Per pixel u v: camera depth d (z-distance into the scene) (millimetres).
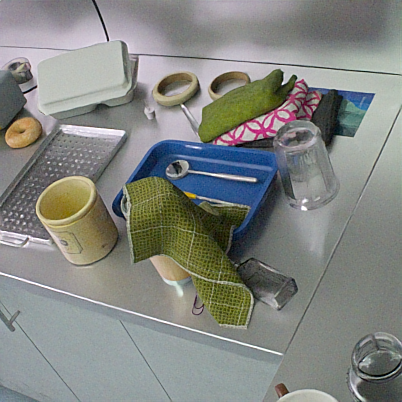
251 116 1385
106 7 1686
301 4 1430
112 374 1640
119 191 1433
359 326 1081
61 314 1506
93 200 1261
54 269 1336
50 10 1782
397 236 1175
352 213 1237
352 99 1432
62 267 1333
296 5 1437
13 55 1927
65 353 1683
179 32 1641
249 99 1385
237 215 1292
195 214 1179
